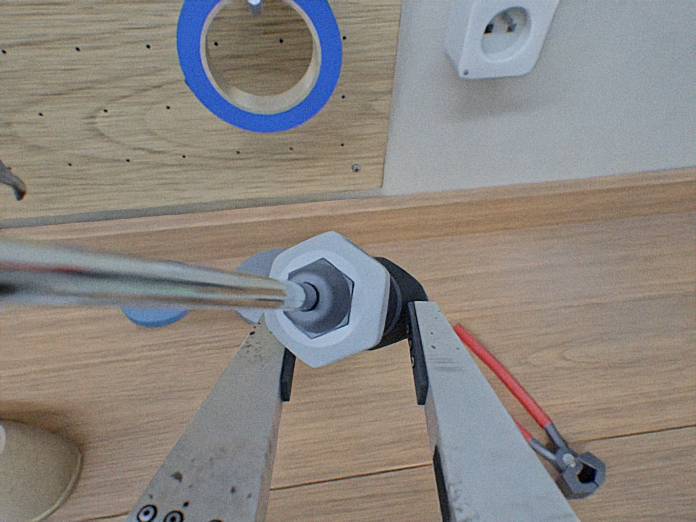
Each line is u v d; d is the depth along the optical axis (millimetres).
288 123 345
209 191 452
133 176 425
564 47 409
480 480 88
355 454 389
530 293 503
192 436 95
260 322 126
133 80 356
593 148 509
